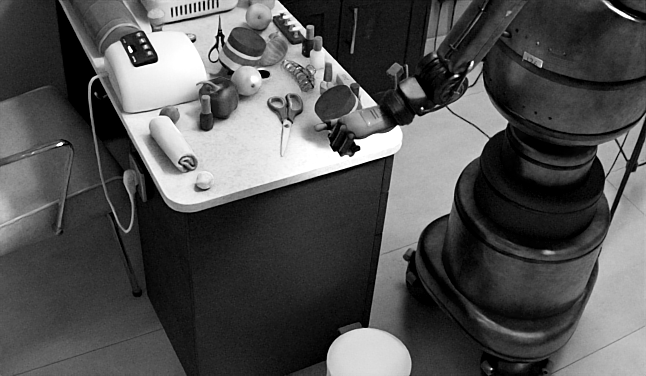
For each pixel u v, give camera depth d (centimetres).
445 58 131.9
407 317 236.5
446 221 229.6
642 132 249.3
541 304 200.2
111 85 183.9
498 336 200.9
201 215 161.8
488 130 306.8
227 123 175.4
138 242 253.1
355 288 201.0
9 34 251.3
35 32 255.5
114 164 208.7
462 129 306.3
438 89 133.6
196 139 170.7
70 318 228.5
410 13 281.7
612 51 154.0
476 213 197.6
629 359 227.3
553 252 189.2
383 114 137.4
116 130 288.1
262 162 166.3
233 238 170.1
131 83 173.4
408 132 302.9
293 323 197.9
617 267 255.6
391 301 240.8
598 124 166.1
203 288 175.1
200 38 200.7
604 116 164.7
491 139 202.1
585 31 152.6
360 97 182.3
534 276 193.7
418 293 232.1
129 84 173.3
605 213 200.1
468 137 302.8
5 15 246.7
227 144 170.0
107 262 245.8
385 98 137.1
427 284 219.4
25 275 239.4
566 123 166.1
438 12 332.9
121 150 286.2
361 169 175.6
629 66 157.2
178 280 184.4
